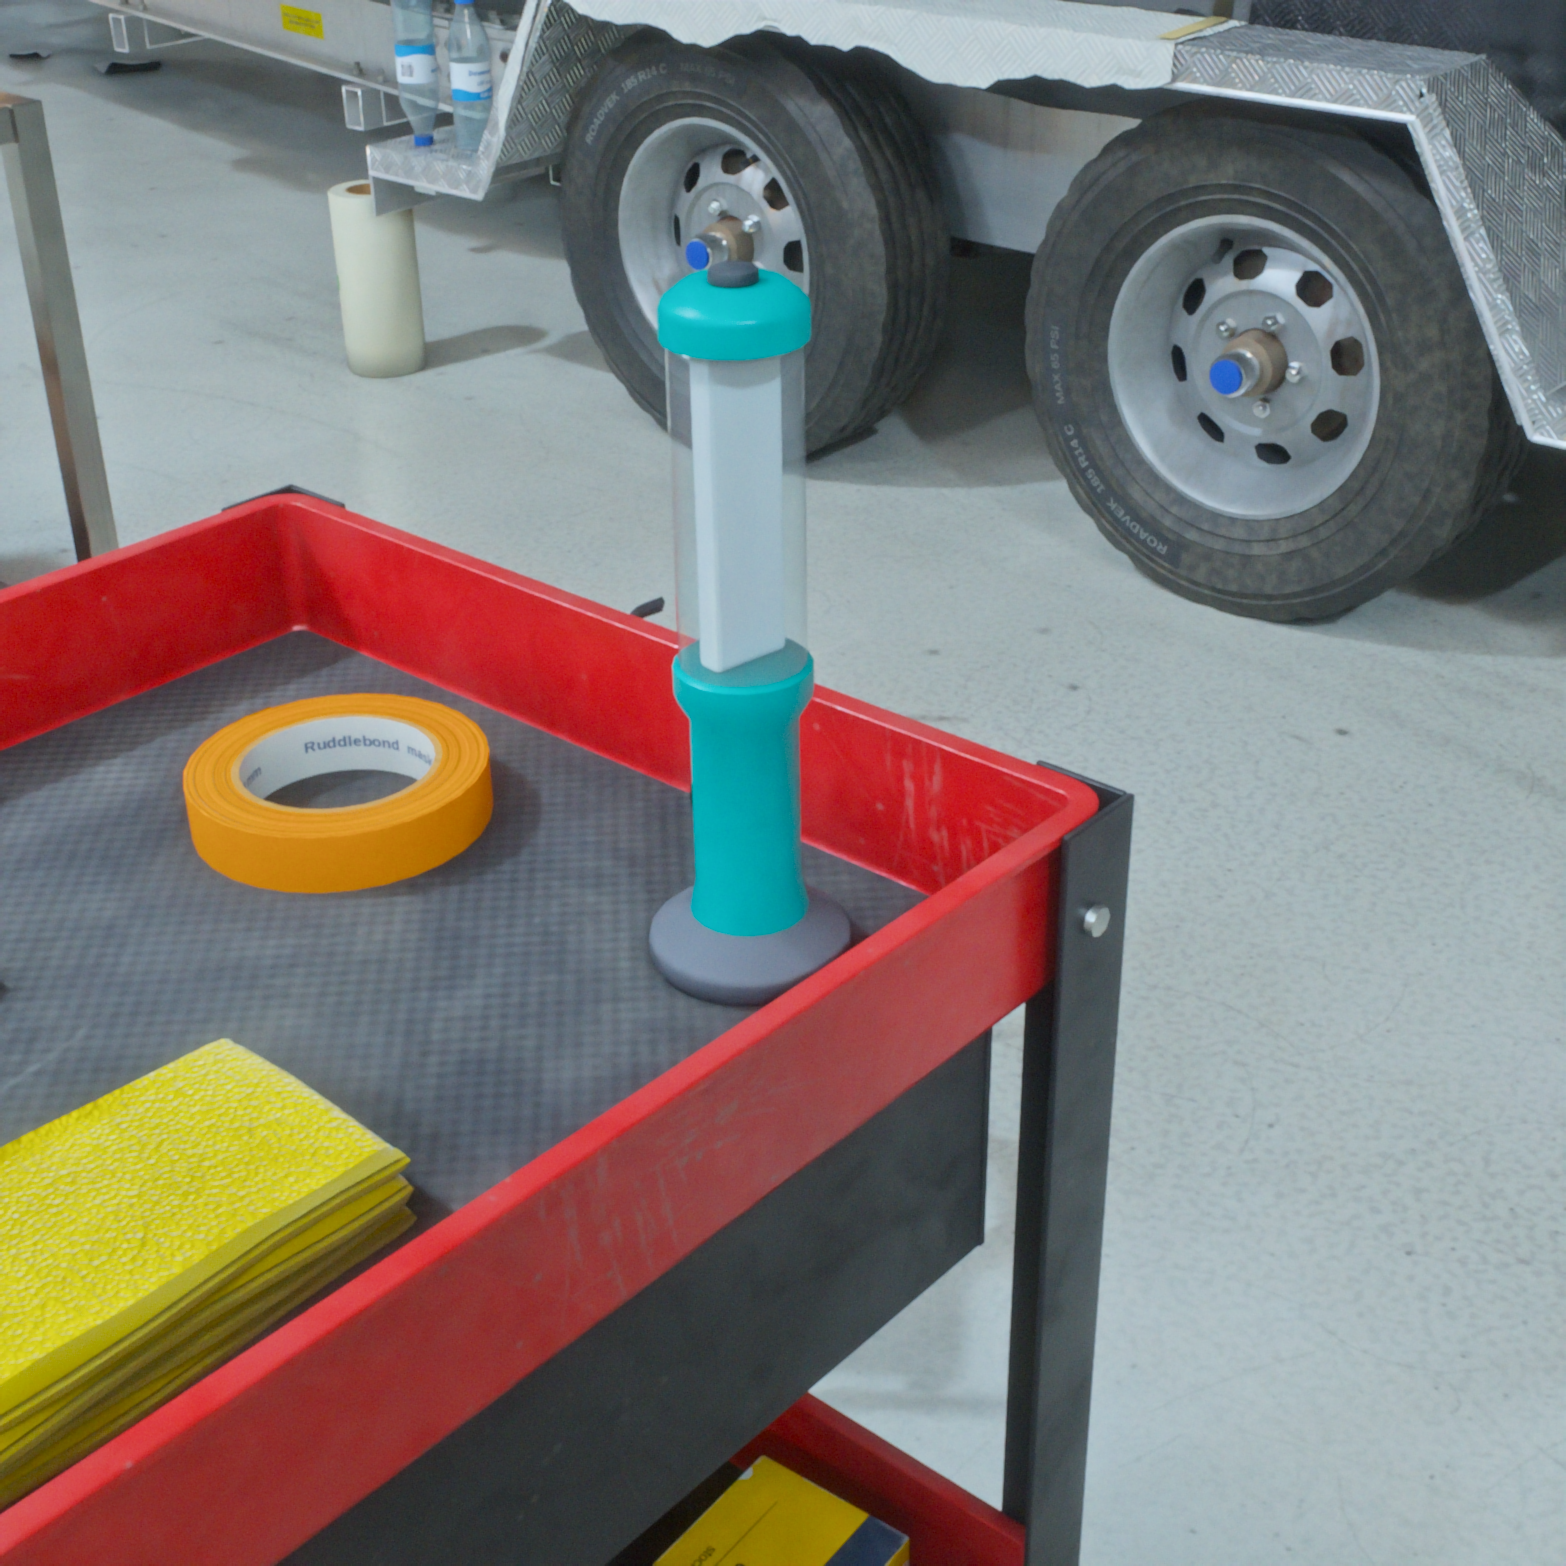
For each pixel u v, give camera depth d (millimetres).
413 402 3626
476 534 3124
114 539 2014
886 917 799
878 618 2852
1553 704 2607
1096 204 2718
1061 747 2533
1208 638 2782
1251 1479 1563
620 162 3253
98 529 1998
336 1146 648
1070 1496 897
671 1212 631
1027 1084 834
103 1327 579
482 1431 607
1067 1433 874
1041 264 2816
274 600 1013
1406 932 2181
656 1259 633
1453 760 2490
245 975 773
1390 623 2812
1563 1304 1714
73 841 857
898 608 2878
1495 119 2402
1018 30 2615
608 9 3037
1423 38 2443
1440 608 2849
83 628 939
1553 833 2344
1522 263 2387
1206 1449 1589
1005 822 774
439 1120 699
